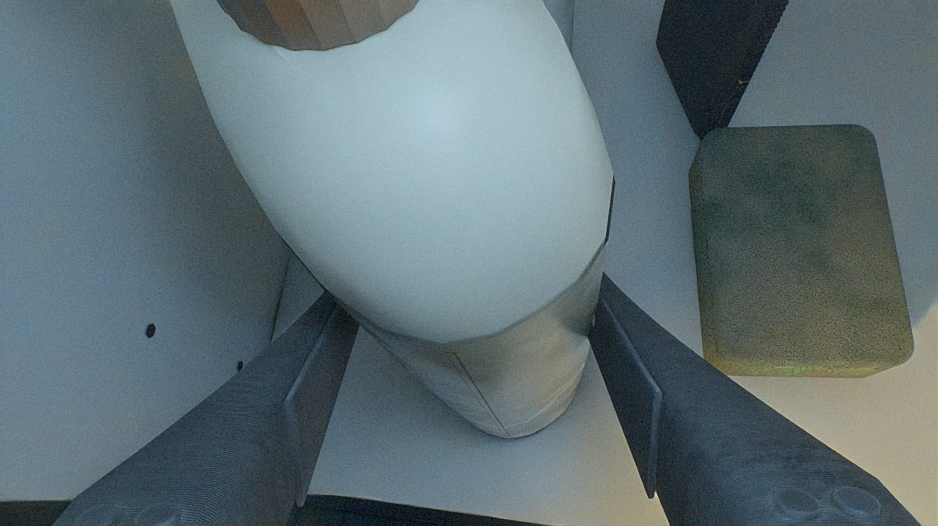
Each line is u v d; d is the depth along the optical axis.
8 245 0.153
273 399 0.098
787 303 0.240
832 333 0.235
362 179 0.080
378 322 0.098
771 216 0.251
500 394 0.146
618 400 0.123
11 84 0.150
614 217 0.293
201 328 0.237
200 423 0.091
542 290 0.096
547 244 0.090
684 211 0.290
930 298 0.266
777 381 0.262
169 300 0.217
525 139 0.082
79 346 0.178
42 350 0.165
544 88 0.084
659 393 0.099
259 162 0.088
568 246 0.093
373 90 0.077
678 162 0.298
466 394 0.145
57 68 0.163
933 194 0.279
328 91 0.078
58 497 0.175
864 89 0.299
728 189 0.257
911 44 0.303
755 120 0.300
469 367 0.115
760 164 0.259
